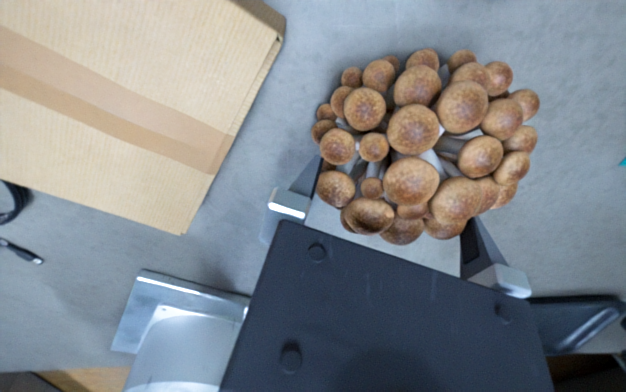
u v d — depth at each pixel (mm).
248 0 139
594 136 232
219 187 247
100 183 173
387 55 186
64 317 367
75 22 122
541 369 106
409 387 89
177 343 320
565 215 290
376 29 176
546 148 237
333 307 97
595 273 359
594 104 215
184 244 291
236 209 264
